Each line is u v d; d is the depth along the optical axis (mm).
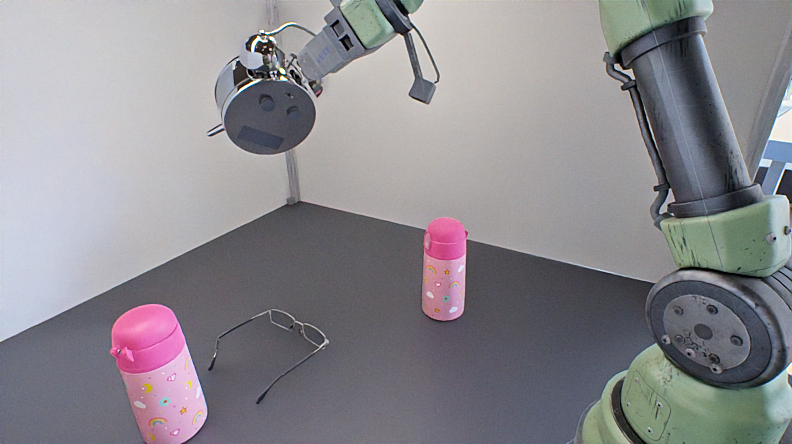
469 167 892
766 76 601
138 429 511
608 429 316
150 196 830
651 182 726
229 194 998
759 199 242
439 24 812
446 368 595
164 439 478
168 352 450
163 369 449
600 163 757
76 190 714
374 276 822
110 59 720
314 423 515
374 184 1041
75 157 703
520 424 509
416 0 437
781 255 237
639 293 755
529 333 660
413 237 975
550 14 710
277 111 491
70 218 714
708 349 251
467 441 489
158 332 439
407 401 543
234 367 603
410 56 461
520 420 514
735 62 612
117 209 779
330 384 571
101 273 777
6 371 603
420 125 914
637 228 765
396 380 576
